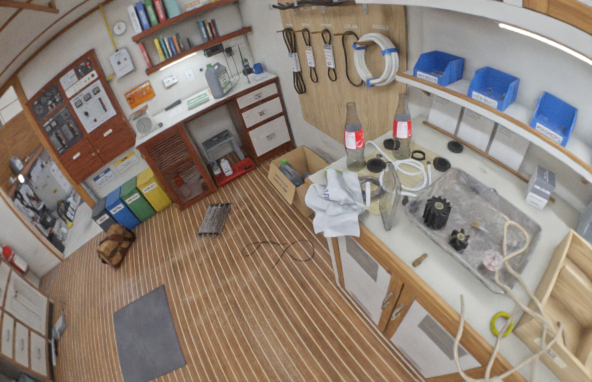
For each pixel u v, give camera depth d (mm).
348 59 1100
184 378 1060
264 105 2033
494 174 622
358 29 923
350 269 959
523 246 443
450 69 592
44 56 977
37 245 1599
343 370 1037
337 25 1013
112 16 1234
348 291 1205
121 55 1434
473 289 418
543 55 372
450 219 552
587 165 296
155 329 1304
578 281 254
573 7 125
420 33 704
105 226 1860
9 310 737
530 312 274
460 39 581
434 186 598
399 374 960
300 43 1365
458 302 409
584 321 233
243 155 2463
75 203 2648
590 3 92
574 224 420
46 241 1702
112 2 1157
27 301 1044
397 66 832
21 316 867
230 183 2266
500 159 644
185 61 1870
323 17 1054
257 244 1717
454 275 453
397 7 694
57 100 1213
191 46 1821
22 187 1905
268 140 2251
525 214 460
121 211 1910
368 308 1034
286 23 1356
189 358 1158
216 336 1260
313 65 1358
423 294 445
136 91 1735
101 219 1804
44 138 1312
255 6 1574
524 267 375
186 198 2212
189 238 1861
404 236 550
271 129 2204
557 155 368
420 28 690
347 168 755
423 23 658
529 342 280
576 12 126
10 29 315
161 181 1845
